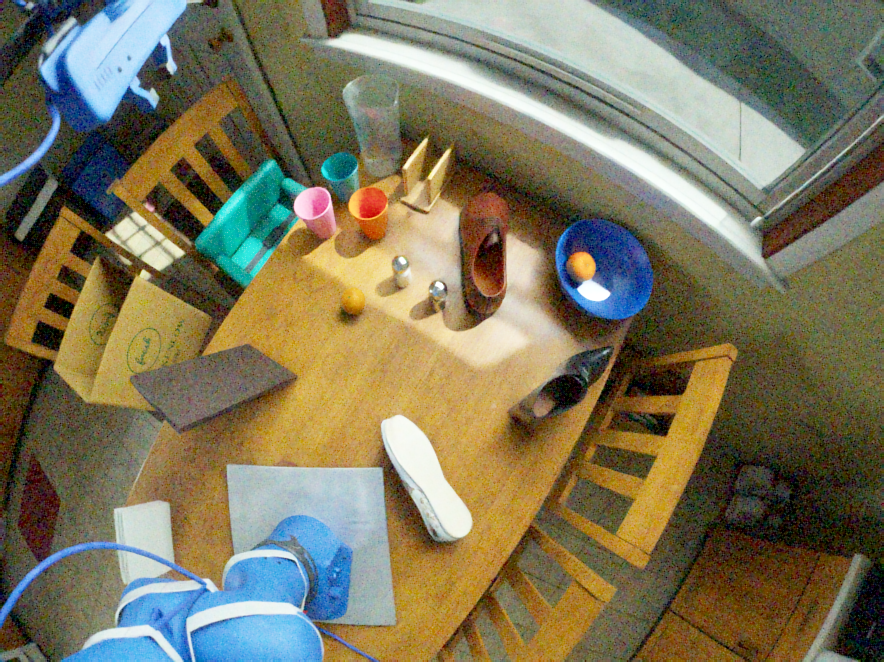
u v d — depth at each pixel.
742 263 0.540
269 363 0.644
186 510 0.581
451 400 0.658
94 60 0.136
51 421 1.281
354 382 0.664
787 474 1.089
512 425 0.647
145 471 0.597
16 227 0.956
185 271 1.529
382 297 0.709
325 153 1.156
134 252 1.562
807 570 0.551
